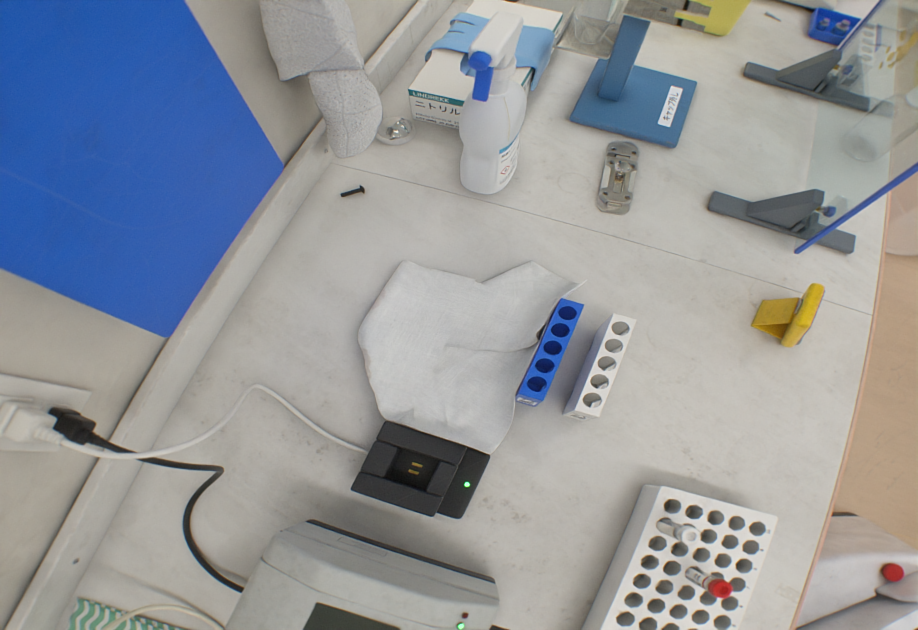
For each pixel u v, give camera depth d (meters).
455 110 0.632
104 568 0.491
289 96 0.535
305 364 0.566
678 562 0.444
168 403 0.534
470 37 0.643
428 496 0.473
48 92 0.245
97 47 0.258
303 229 0.622
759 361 0.564
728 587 0.386
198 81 0.343
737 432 0.538
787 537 0.499
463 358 0.567
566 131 0.669
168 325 0.439
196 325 0.529
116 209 0.329
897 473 1.308
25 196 0.260
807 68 0.653
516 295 0.587
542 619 0.477
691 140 0.665
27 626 0.427
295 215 0.629
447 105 0.626
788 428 0.538
